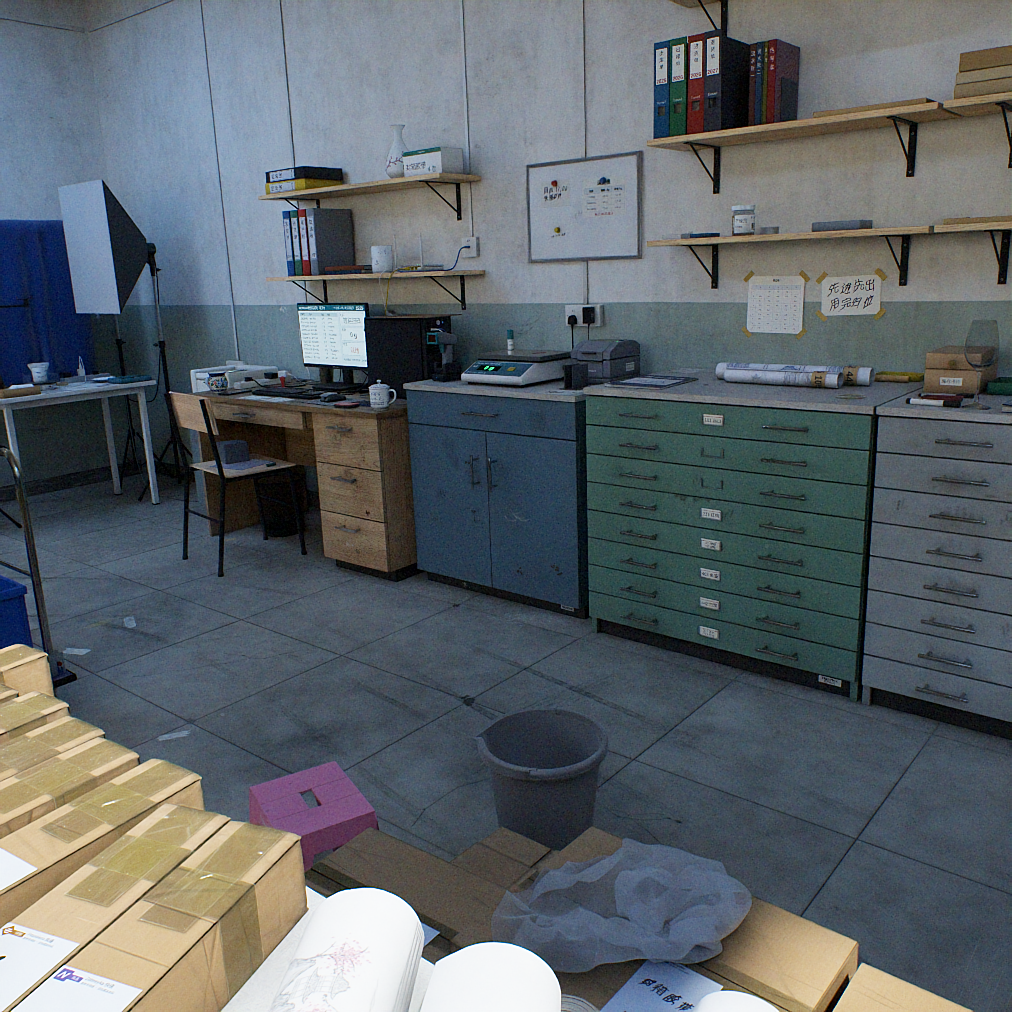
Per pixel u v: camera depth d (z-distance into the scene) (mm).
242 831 804
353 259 4630
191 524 5035
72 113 5743
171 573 4207
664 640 3177
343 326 4436
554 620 3482
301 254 4531
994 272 2848
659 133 3191
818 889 1950
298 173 4407
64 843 796
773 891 1949
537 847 1857
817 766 2420
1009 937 1794
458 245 4201
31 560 2698
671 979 1178
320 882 1565
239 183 5115
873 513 2580
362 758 2544
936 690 2573
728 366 3156
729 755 2490
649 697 2838
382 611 3639
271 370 5048
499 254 4062
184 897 721
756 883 1976
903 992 1133
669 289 3569
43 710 1046
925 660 2575
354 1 4288
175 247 5645
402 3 4109
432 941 1418
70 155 5767
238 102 4973
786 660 2850
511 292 4064
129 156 5753
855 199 3062
